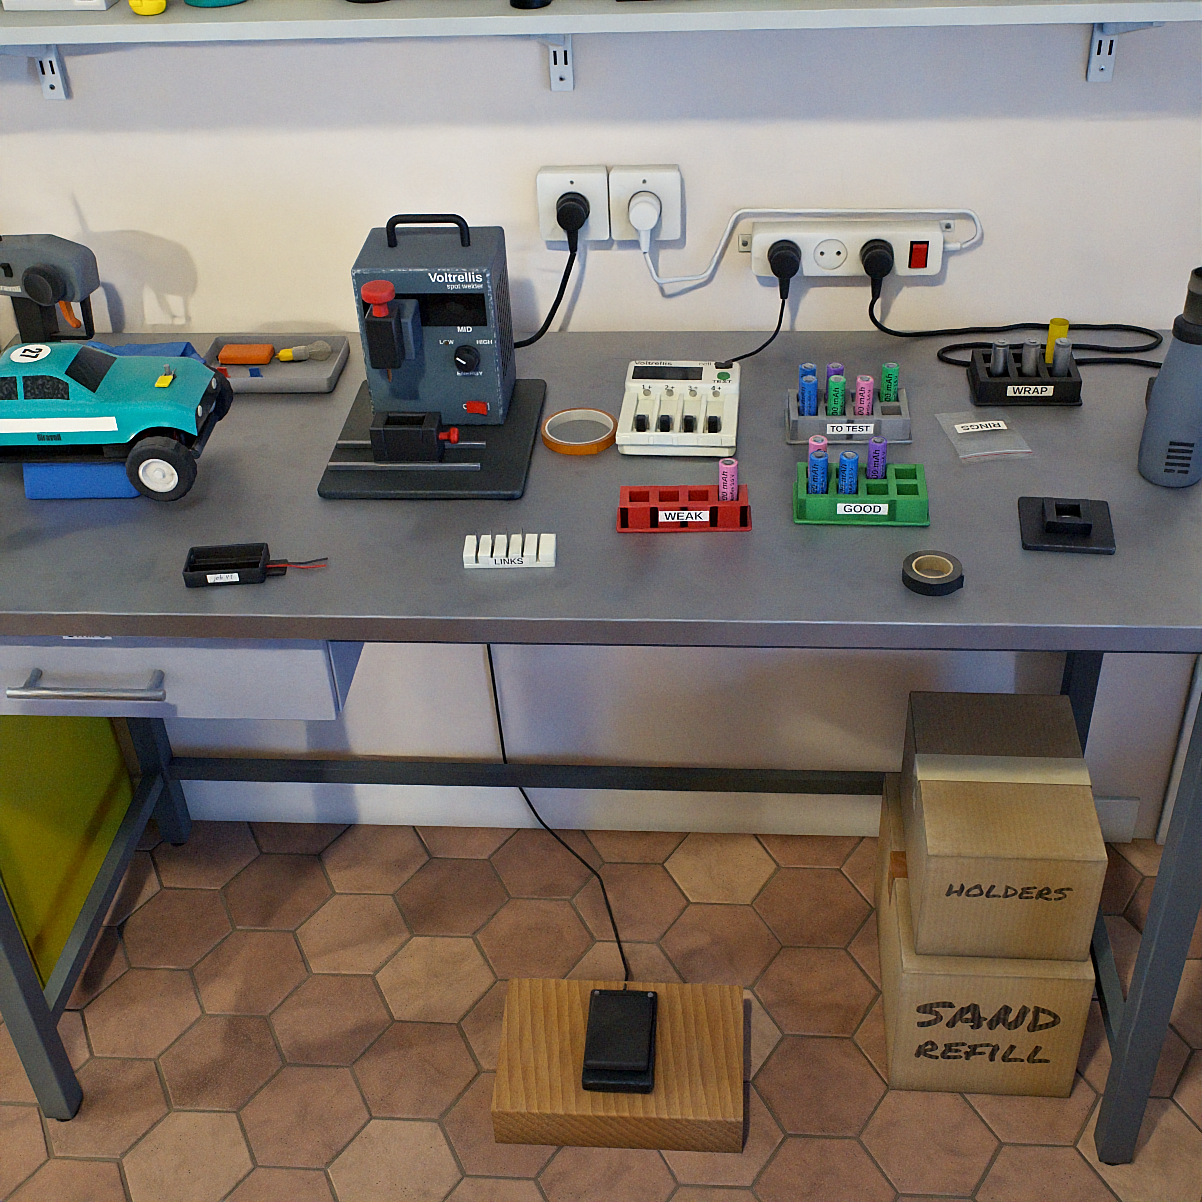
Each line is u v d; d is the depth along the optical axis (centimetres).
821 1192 192.3
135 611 148.3
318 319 196.5
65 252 176.6
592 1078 195.3
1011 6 143.8
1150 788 232.7
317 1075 209.6
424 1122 202.9
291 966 225.3
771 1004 216.1
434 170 183.6
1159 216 180.2
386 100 179.0
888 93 174.1
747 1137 199.1
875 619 142.4
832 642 143.7
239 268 193.1
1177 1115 199.1
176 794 240.5
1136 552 149.3
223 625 148.0
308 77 178.1
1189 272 184.0
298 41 175.7
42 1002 194.5
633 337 190.9
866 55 171.8
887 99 174.6
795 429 167.6
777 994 217.5
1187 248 182.2
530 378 183.3
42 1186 197.6
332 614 146.5
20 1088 209.9
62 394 156.8
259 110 180.8
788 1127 200.1
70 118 183.2
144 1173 198.5
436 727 236.3
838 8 145.3
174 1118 205.0
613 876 237.1
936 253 180.8
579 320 193.8
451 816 245.8
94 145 184.9
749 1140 198.7
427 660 228.6
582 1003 206.9
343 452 168.3
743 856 239.4
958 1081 201.4
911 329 191.1
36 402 156.9
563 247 188.1
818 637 143.5
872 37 170.6
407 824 247.6
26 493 165.3
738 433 170.8
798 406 169.3
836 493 154.5
